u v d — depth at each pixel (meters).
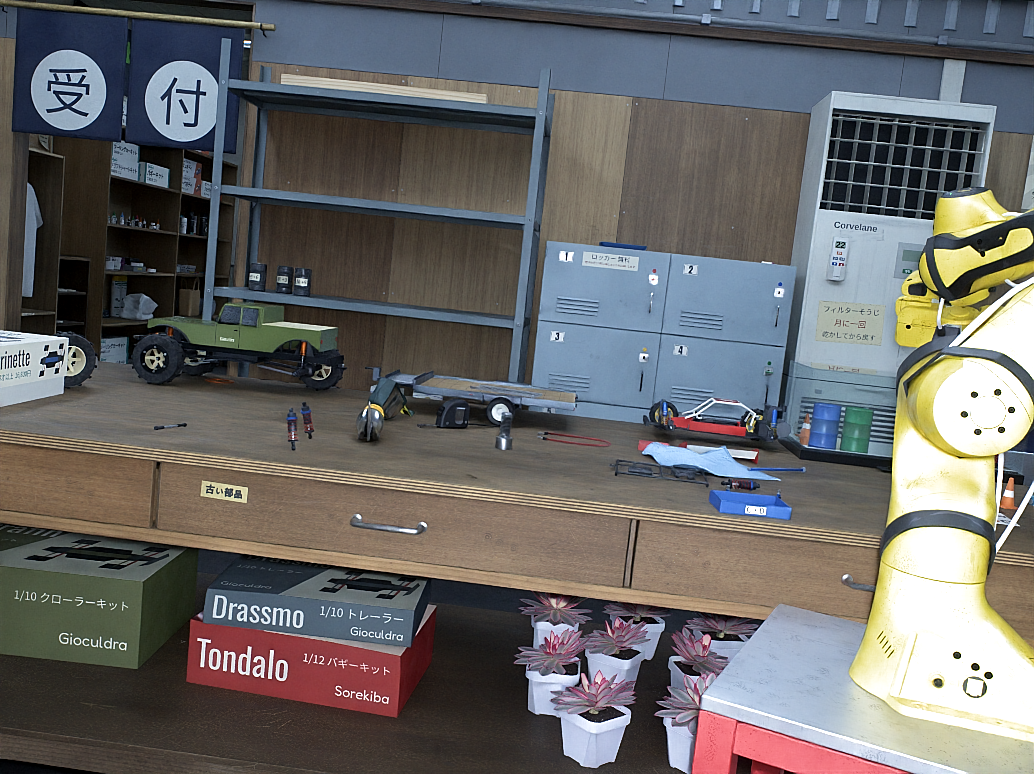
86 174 6.303
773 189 3.814
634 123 3.827
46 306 5.861
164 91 3.906
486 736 1.670
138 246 7.467
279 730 1.613
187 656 1.866
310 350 2.095
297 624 1.721
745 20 3.704
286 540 1.455
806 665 1.127
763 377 3.451
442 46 3.851
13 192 4.047
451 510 1.432
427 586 1.899
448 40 3.847
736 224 3.839
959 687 1.019
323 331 2.078
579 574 1.427
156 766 1.521
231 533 1.461
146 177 6.934
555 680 1.754
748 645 1.173
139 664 1.793
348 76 3.891
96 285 6.376
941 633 1.024
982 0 3.684
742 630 2.064
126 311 7.173
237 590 1.723
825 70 3.753
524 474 1.513
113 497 1.469
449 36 3.845
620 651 1.919
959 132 3.519
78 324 6.292
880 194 3.562
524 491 1.390
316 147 3.930
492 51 3.839
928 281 1.445
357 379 4.018
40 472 1.473
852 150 3.552
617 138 3.838
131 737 1.539
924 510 1.032
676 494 1.484
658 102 3.812
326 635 1.722
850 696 1.049
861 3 3.718
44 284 5.848
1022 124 3.720
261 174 3.953
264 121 3.929
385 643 1.720
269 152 3.946
